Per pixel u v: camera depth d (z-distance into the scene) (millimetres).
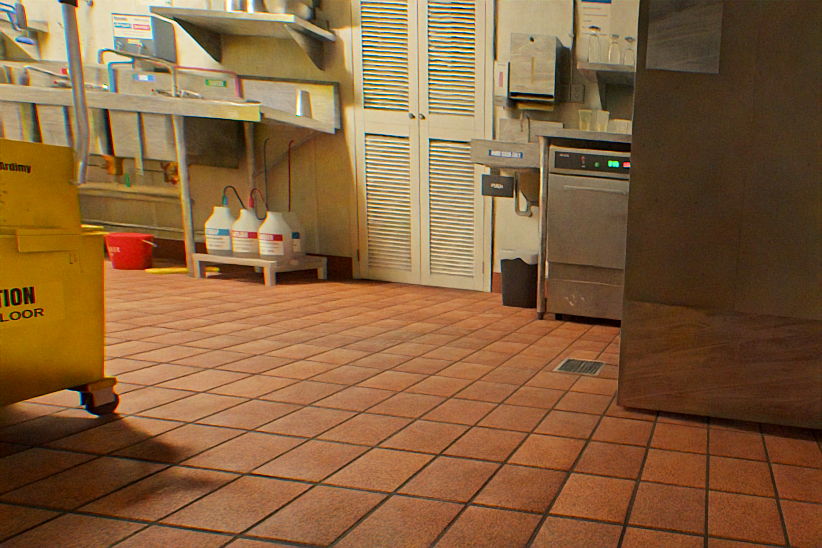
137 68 3072
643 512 934
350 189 3091
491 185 2610
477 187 3022
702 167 1292
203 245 3242
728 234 1313
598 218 2348
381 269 3161
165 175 3133
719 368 1372
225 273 2956
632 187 1315
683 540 863
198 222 3227
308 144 3084
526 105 2879
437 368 1628
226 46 3028
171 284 2521
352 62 2965
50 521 768
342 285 2914
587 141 2344
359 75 2973
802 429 1399
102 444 996
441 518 862
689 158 1291
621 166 2303
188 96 2965
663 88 1268
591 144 2432
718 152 1282
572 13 2817
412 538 805
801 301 1326
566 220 2362
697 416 1424
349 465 1002
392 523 837
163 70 3060
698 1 1228
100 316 1074
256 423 1142
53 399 1169
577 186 2332
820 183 1274
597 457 1129
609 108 2899
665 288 1350
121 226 3173
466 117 2963
